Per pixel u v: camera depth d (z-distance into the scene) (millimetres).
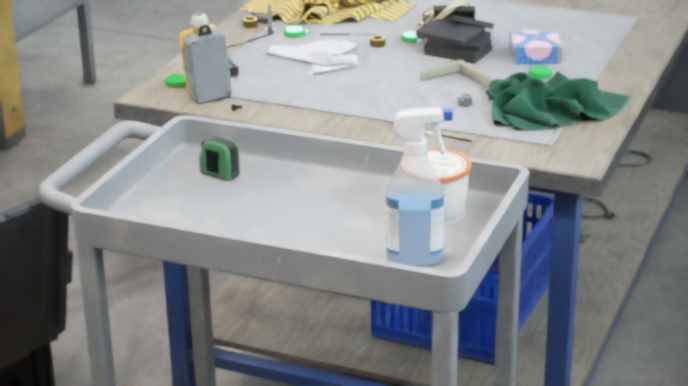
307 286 2387
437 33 3184
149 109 2986
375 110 2946
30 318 3113
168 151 2809
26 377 3231
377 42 3244
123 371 3572
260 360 3260
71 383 3529
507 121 2878
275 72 3133
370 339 3295
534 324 3341
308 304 3434
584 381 3144
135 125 2822
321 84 3070
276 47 3260
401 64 3162
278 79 3098
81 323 3771
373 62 3175
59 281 3114
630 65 3143
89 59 5152
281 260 2383
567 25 3357
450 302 2301
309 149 2761
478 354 3199
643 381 3498
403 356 3232
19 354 3143
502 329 2748
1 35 4580
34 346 3179
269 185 2695
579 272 3546
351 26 3374
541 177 2707
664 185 3953
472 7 3280
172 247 2455
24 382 3231
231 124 2804
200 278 2963
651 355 3597
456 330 2340
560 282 2848
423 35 3193
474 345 3196
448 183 2508
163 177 2732
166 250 2463
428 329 3229
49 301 3139
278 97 3013
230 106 2981
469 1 3512
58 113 4969
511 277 2693
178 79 3080
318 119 2917
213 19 5762
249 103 2993
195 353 3053
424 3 3505
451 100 2985
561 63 3153
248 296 3471
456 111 2935
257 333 3325
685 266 3982
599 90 3003
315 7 3409
